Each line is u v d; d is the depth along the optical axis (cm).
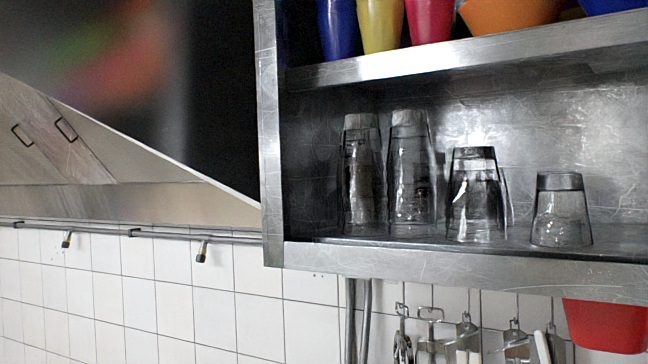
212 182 87.0
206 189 117.3
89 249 167.6
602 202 84.0
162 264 147.5
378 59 72.0
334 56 81.2
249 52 89.3
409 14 73.4
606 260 57.1
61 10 61.4
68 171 142.4
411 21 73.5
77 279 172.5
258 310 127.8
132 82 69.5
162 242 147.0
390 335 107.6
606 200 83.7
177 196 123.9
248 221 114.1
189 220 125.0
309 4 87.5
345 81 75.2
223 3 84.1
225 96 84.3
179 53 76.4
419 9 71.8
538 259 56.2
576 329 74.9
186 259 141.7
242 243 125.4
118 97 67.7
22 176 159.0
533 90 89.0
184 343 143.9
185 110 77.2
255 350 129.1
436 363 102.1
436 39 72.0
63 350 179.7
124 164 127.3
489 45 63.4
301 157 85.1
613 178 83.0
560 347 84.5
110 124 66.7
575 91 85.4
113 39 67.2
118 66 67.8
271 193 76.8
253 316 128.9
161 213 129.9
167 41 74.5
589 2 61.7
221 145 83.4
